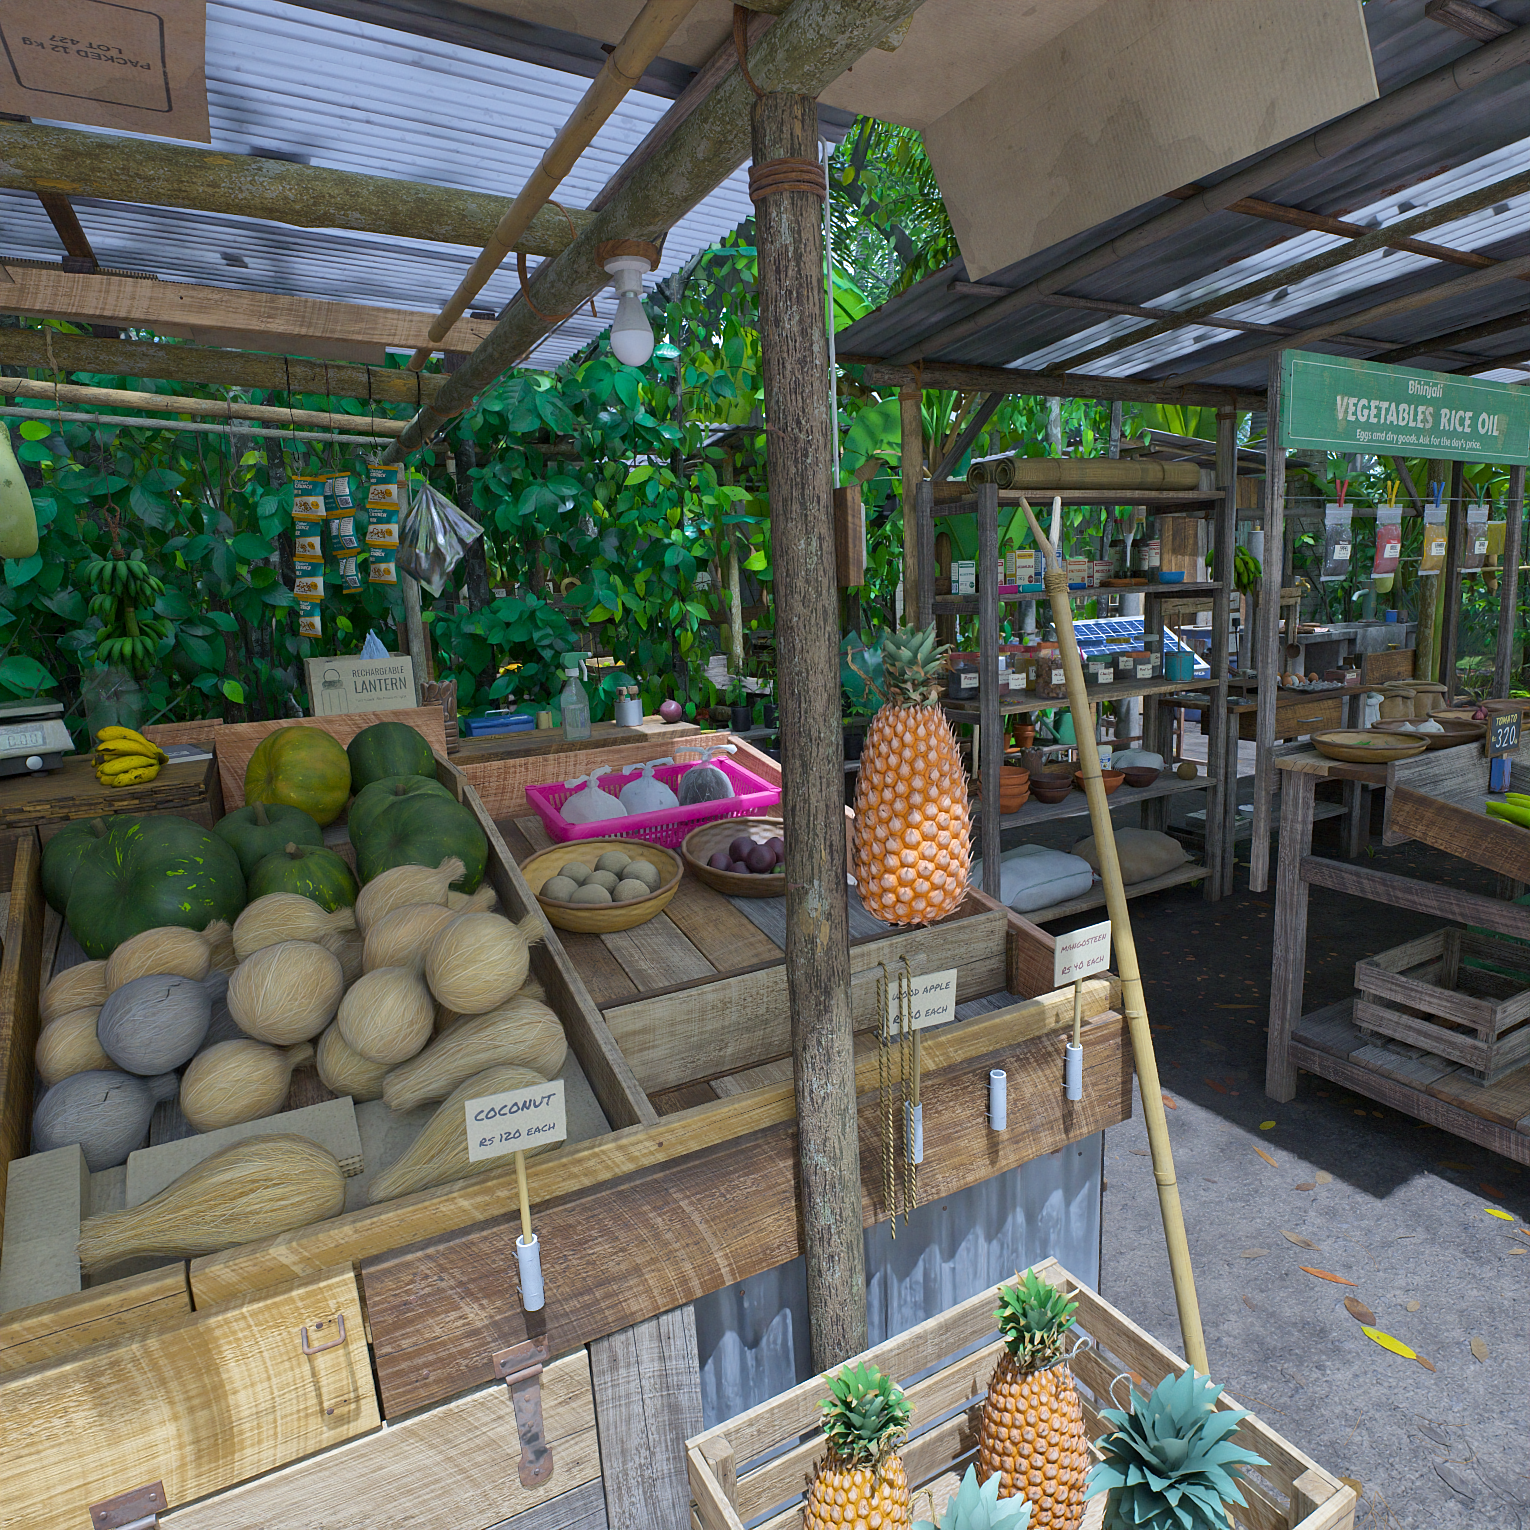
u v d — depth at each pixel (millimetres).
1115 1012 1385
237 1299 877
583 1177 1035
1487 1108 2037
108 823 1537
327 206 1416
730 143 997
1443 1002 2172
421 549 2516
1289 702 4028
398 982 1117
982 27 1121
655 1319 1077
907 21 933
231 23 1116
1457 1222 1979
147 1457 840
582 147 1158
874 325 3291
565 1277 1013
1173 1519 851
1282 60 959
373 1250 938
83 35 1075
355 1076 1157
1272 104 988
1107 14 1074
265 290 2085
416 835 1489
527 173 1539
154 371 2164
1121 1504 851
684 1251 1079
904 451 3519
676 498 4737
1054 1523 1010
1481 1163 2167
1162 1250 1958
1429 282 3264
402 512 3429
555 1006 1387
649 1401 1089
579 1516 1061
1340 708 4202
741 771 2297
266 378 2267
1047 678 3447
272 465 4360
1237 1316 1770
